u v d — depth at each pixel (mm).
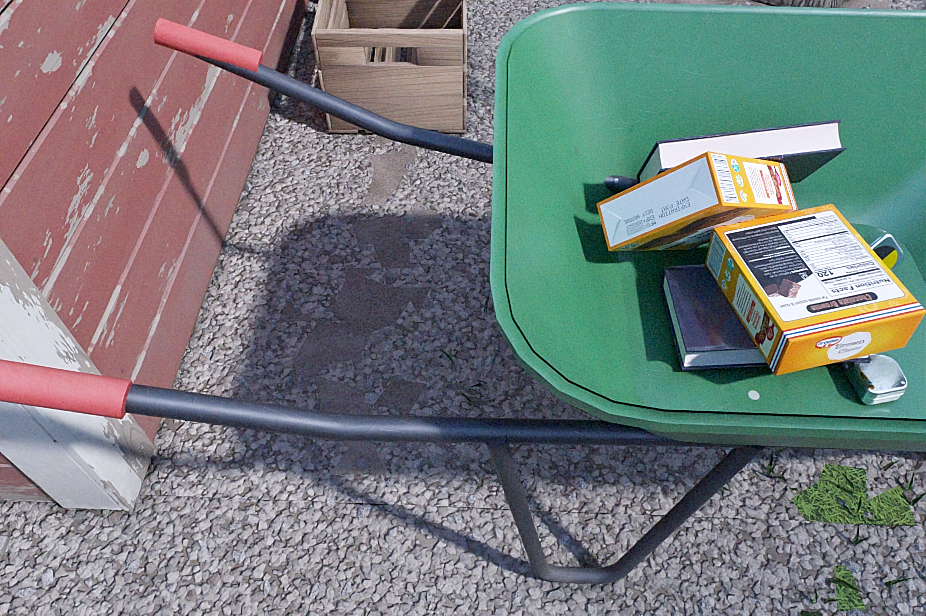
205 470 1099
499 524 1050
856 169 956
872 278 755
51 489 982
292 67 1798
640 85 912
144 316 1080
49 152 831
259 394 1189
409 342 1260
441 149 955
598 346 793
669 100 920
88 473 934
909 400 798
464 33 1432
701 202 730
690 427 509
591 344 770
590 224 930
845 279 757
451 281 1351
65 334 849
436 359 1233
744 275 774
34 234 809
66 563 1007
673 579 1002
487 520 1054
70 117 870
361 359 1237
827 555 1023
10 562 1011
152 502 1067
